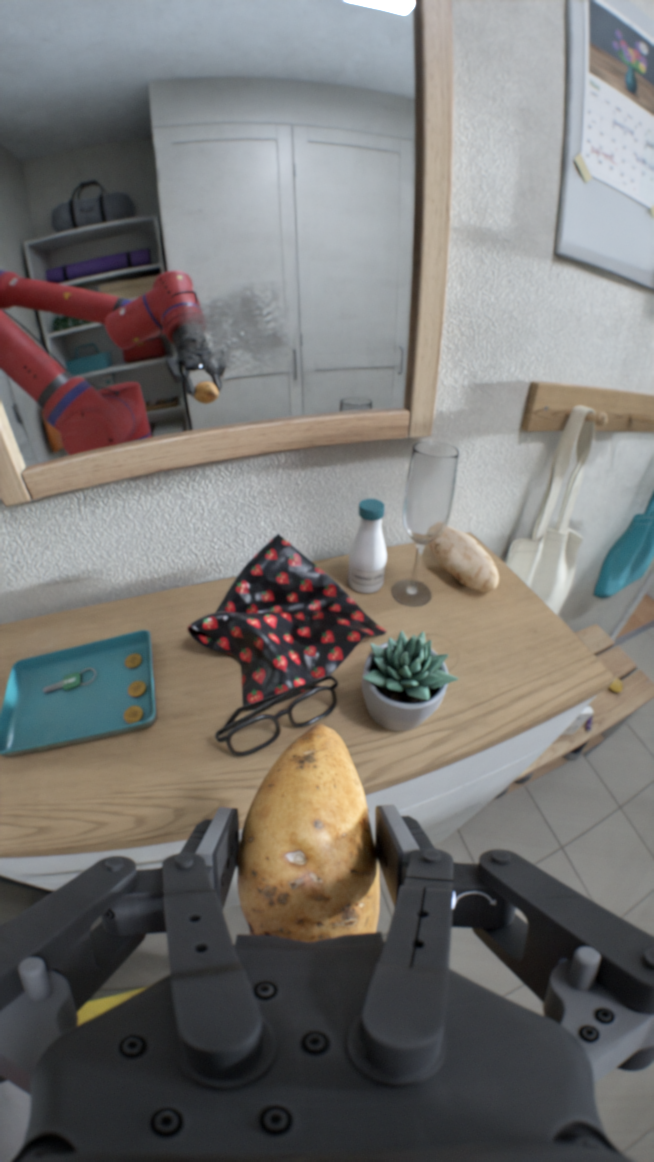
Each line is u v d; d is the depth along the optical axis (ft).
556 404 1.687
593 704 2.810
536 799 3.444
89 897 0.206
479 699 1.246
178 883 0.243
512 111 0.785
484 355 1.493
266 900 0.309
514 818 3.321
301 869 0.325
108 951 0.204
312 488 1.719
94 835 0.895
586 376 1.679
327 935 0.287
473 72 0.676
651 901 2.289
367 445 1.652
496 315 1.377
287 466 1.615
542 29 0.516
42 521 1.427
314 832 0.346
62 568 1.594
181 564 1.778
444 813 1.868
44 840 0.860
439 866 0.263
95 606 1.701
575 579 2.952
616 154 0.864
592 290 1.356
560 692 1.229
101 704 1.261
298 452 1.587
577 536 2.215
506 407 1.697
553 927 0.168
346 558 1.934
